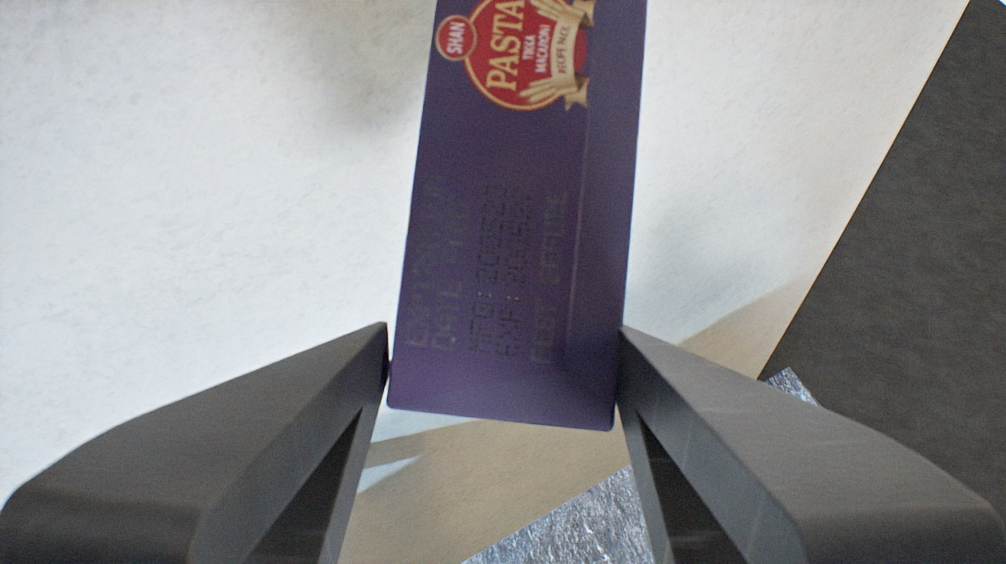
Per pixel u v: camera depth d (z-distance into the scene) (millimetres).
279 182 366
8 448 413
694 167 547
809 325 1492
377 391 140
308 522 115
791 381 533
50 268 335
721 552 111
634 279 639
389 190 409
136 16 268
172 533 71
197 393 103
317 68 326
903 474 80
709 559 110
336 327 483
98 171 310
